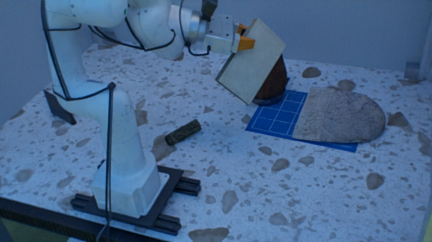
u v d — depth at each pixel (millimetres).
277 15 1477
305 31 1475
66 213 1102
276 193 1089
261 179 1129
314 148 1199
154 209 1036
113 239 1032
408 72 1392
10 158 1280
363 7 1362
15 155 1289
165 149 1250
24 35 1437
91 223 1072
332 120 1221
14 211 1125
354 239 968
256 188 1107
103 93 912
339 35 1442
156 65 1606
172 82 1510
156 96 1455
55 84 944
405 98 1330
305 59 1536
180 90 1469
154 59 1640
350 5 1372
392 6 1330
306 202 1059
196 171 1172
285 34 1507
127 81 1541
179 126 1324
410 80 1397
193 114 1363
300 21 1461
